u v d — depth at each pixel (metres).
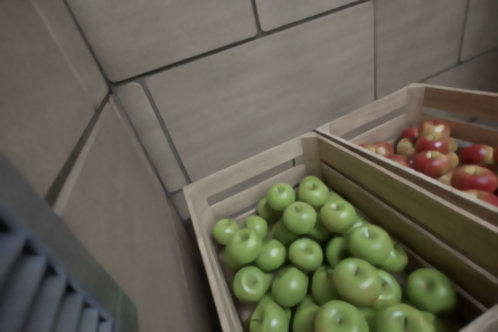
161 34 0.579
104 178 0.293
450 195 0.403
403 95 0.770
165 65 0.608
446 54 0.949
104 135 0.370
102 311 0.165
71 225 0.184
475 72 1.053
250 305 0.565
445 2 0.849
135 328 0.192
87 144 0.295
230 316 0.375
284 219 0.542
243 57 0.671
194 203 0.612
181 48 0.606
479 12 0.924
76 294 0.152
